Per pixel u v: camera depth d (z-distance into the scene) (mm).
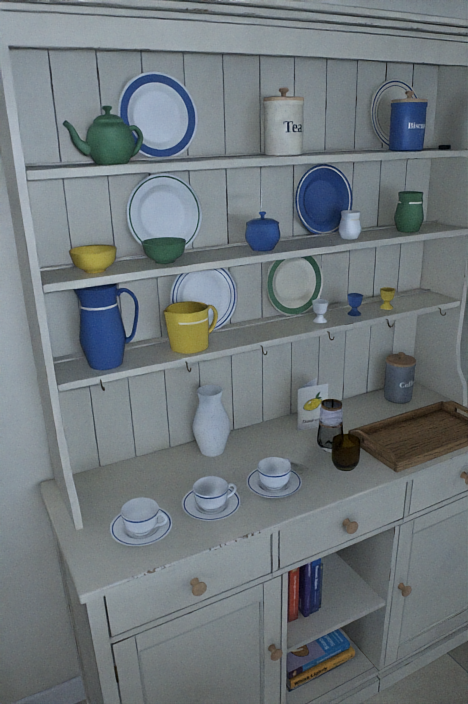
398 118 1572
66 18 1068
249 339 1550
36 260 1185
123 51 1307
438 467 1608
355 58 1387
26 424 1500
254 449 1701
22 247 1232
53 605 1720
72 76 1274
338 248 1551
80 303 1330
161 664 1381
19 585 1643
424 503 1666
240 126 1501
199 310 1511
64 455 1352
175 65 1372
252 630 1499
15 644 1700
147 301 1535
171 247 1335
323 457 1650
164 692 1417
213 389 1658
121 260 1414
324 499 1463
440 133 1793
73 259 1275
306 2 1247
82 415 1550
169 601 1314
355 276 1848
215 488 1463
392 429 1779
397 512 1617
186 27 1177
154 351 1482
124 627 1276
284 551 1445
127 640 1292
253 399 1810
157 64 1352
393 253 1894
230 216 1571
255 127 1522
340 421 1634
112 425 1603
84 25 1087
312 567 1635
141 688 1363
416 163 1820
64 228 1372
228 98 1461
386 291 1752
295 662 1794
